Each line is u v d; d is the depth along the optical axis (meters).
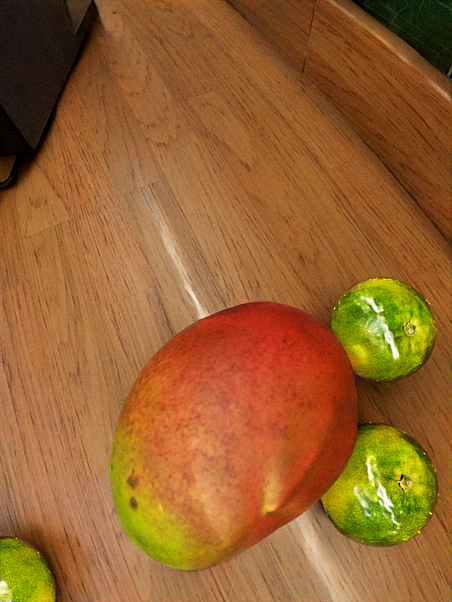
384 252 0.267
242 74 0.359
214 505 0.103
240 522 0.104
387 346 0.184
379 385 0.226
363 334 0.189
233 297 0.253
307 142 0.316
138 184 0.298
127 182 0.299
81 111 0.340
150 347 0.239
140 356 0.236
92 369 0.233
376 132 0.294
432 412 0.218
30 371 0.233
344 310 0.201
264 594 0.178
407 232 0.274
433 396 0.222
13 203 0.293
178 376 0.130
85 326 0.246
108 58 0.378
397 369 0.188
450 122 0.221
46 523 0.194
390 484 0.152
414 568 0.180
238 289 0.256
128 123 0.330
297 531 0.192
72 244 0.274
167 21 0.410
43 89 0.308
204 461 0.108
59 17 0.323
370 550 0.186
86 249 0.272
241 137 0.319
